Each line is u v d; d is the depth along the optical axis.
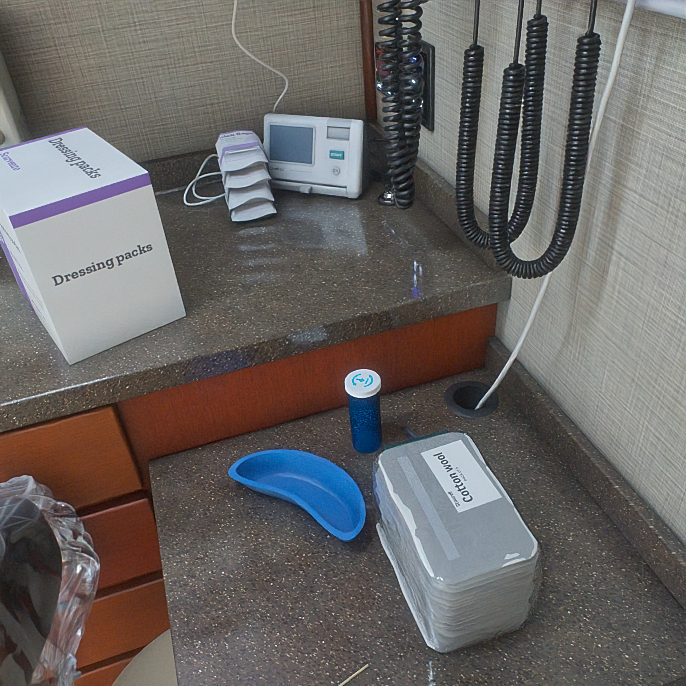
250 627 0.729
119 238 0.795
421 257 0.980
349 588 0.757
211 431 0.949
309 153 1.140
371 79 1.239
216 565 0.794
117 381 0.816
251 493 0.878
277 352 0.868
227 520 0.846
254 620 0.735
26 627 0.792
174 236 1.091
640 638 0.687
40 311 0.860
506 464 0.885
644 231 0.648
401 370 1.000
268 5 1.129
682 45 0.548
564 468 0.872
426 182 1.081
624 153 0.647
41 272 0.759
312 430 0.962
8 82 1.033
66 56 1.077
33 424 0.832
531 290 0.885
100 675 1.153
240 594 0.762
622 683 0.653
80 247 0.772
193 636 0.725
